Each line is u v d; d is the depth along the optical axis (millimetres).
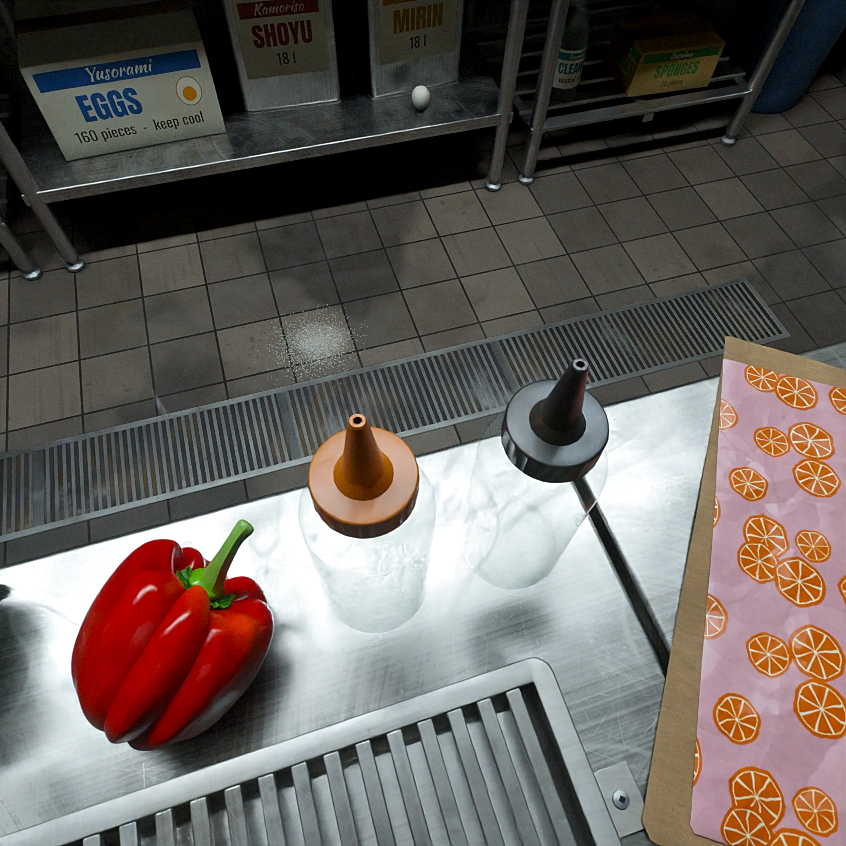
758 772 330
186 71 1354
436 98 1589
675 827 316
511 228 1687
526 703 341
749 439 433
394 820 312
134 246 1612
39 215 1410
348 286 1564
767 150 1892
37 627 358
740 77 1807
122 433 1333
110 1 1382
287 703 342
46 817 312
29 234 1623
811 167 1857
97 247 1607
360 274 1586
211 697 293
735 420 440
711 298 1579
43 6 1364
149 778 322
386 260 1614
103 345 1450
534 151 1686
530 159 1707
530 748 315
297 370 1430
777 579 380
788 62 1840
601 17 2047
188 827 308
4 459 1293
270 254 1612
